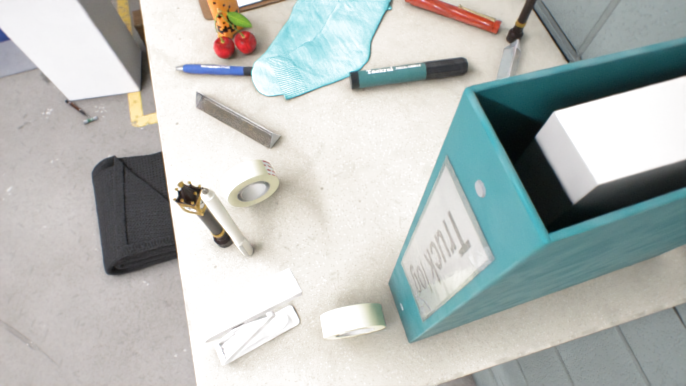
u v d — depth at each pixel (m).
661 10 0.403
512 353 0.386
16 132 1.675
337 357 0.386
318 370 0.382
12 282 1.433
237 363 0.385
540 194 0.172
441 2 0.543
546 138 0.158
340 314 0.349
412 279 0.302
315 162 0.468
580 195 0.148
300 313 0.402
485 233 0.161
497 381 1.102
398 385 0.376
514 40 0.528
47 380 1.309
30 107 1.723
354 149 0.474
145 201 1.411
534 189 0.175
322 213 0.443
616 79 0.164
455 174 0.174
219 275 0.417
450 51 0.530
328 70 0.515
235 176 0.401
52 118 1.701
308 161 0.468
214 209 0.314
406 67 0.494
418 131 0.483
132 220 1.384
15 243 1.489
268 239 0.432
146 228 1.371
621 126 0.147
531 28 0.544
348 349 0.389
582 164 0.143
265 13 0.559
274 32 0.545
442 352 0.387
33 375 1.315
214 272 0.419
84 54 1.537
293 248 0.428
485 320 0.398
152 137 1.661
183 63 0.526
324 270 0.419
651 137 0.145
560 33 0.540
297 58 0.518
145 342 1.352
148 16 0.558
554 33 0.551
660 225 0.177
